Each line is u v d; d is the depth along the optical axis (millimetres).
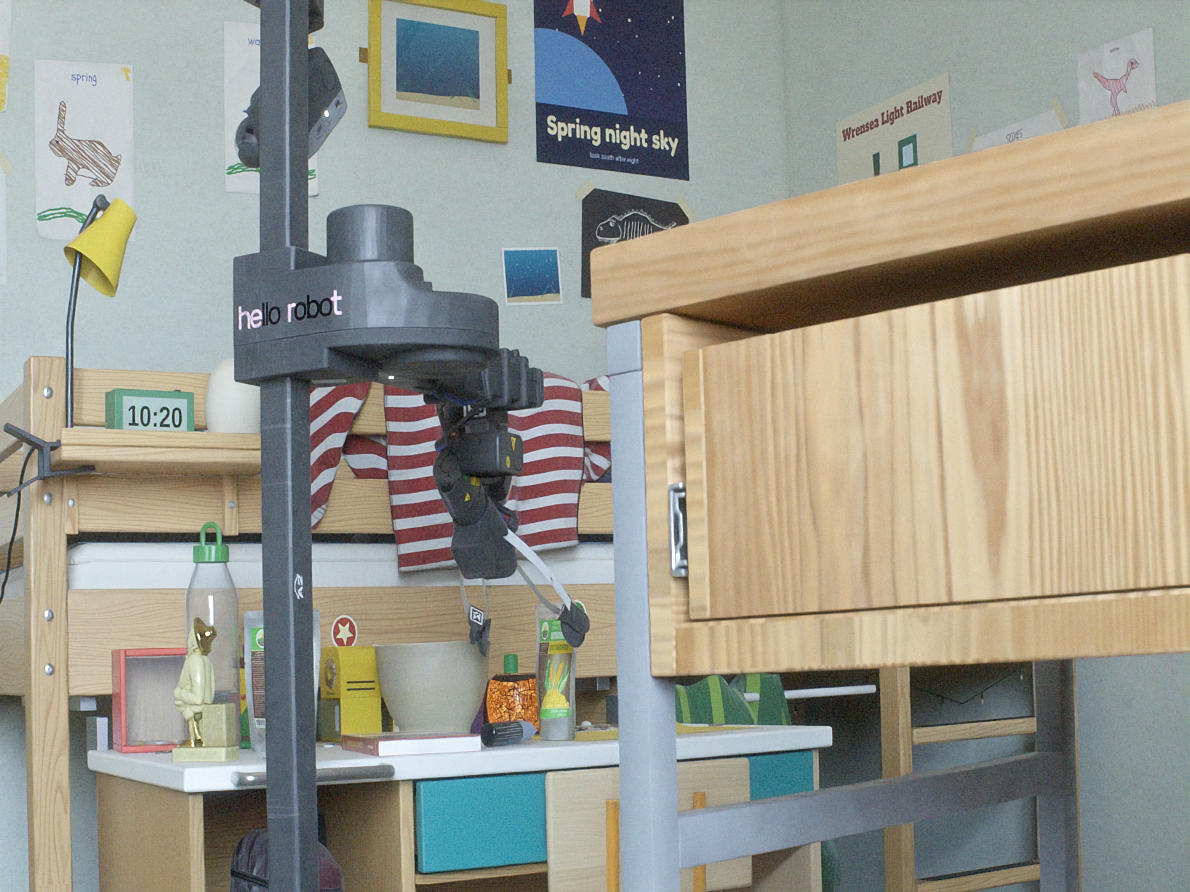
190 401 2357
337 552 2578
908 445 787
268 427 1607
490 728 2105
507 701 2407
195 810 1863
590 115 3971
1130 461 709
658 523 894
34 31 3333
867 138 3961
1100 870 3269
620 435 915
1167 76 3139
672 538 883
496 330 1623
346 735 2148
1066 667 1253
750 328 956
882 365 799
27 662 2304
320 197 3621
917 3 3802
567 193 3926
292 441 1599
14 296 3278
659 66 4078
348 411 2525
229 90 3533
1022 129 3495
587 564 2784
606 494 2773
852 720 3988
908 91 3828
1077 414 728
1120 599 712
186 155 3478
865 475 803
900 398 791
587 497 2755
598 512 2763
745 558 851
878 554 797
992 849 3549
